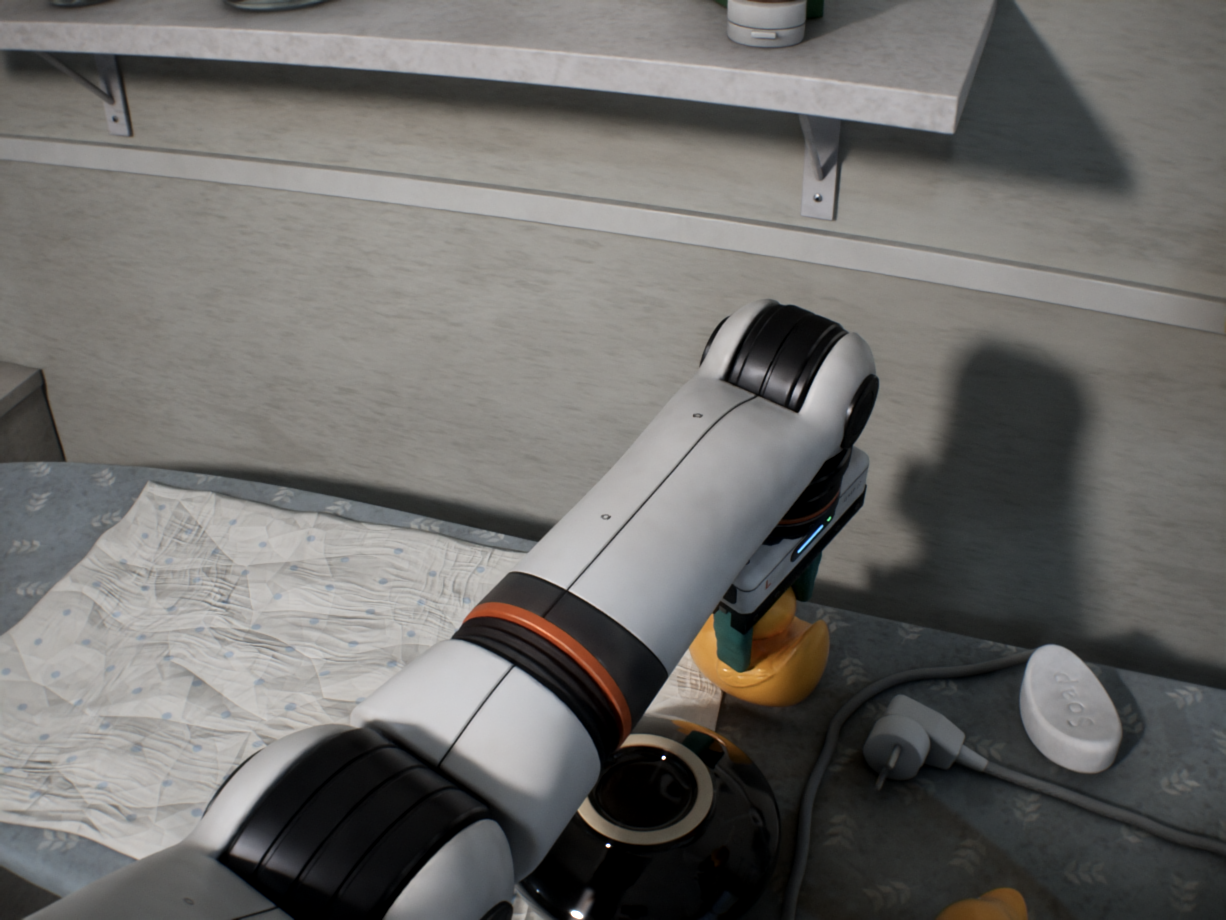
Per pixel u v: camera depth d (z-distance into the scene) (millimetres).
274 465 1165
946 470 917
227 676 797
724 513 502
